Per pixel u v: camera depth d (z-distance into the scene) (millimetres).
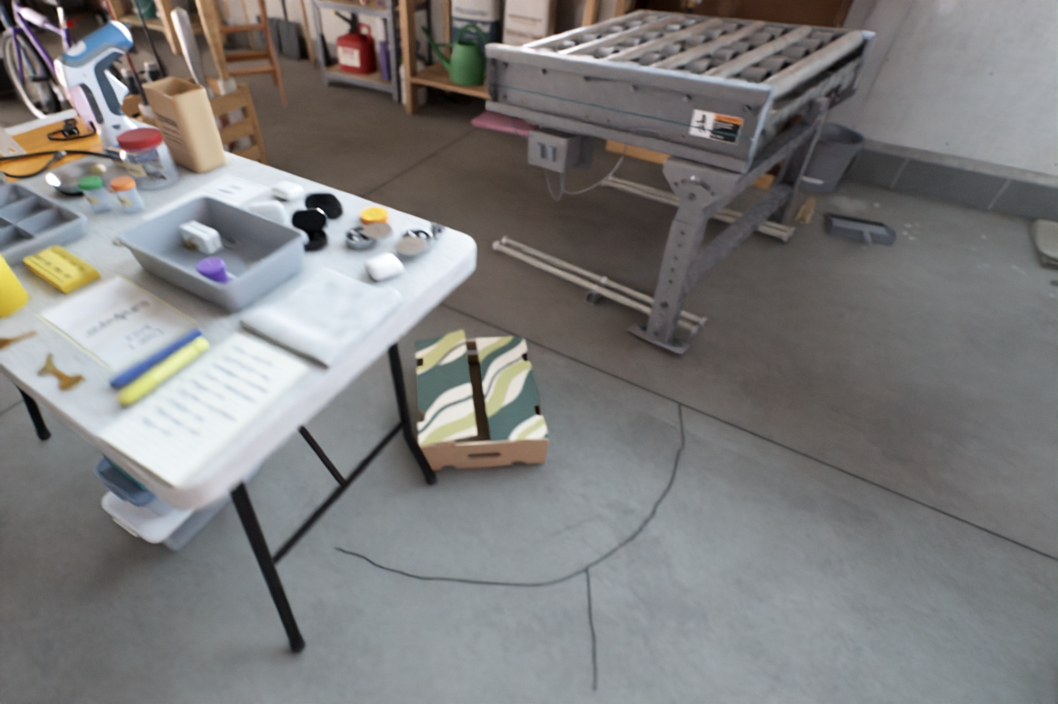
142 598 1201
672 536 1318
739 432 1556
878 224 2425
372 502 1382
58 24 4901
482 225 2410
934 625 1169
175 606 1189
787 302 2009
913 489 1420
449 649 1128
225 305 756
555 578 1240
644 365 1757
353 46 3578
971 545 1305
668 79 1391
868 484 1430
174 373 680
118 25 1069
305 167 2841
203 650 1124
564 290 2056
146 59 3235
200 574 1242
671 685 1082
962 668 1107
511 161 2912
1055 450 1516
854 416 1603
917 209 2543
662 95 1467
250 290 765
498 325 1902
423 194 2625
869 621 1174
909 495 1406
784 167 2190
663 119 1497
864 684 1085
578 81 1618
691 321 1821
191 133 1046
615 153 2997
